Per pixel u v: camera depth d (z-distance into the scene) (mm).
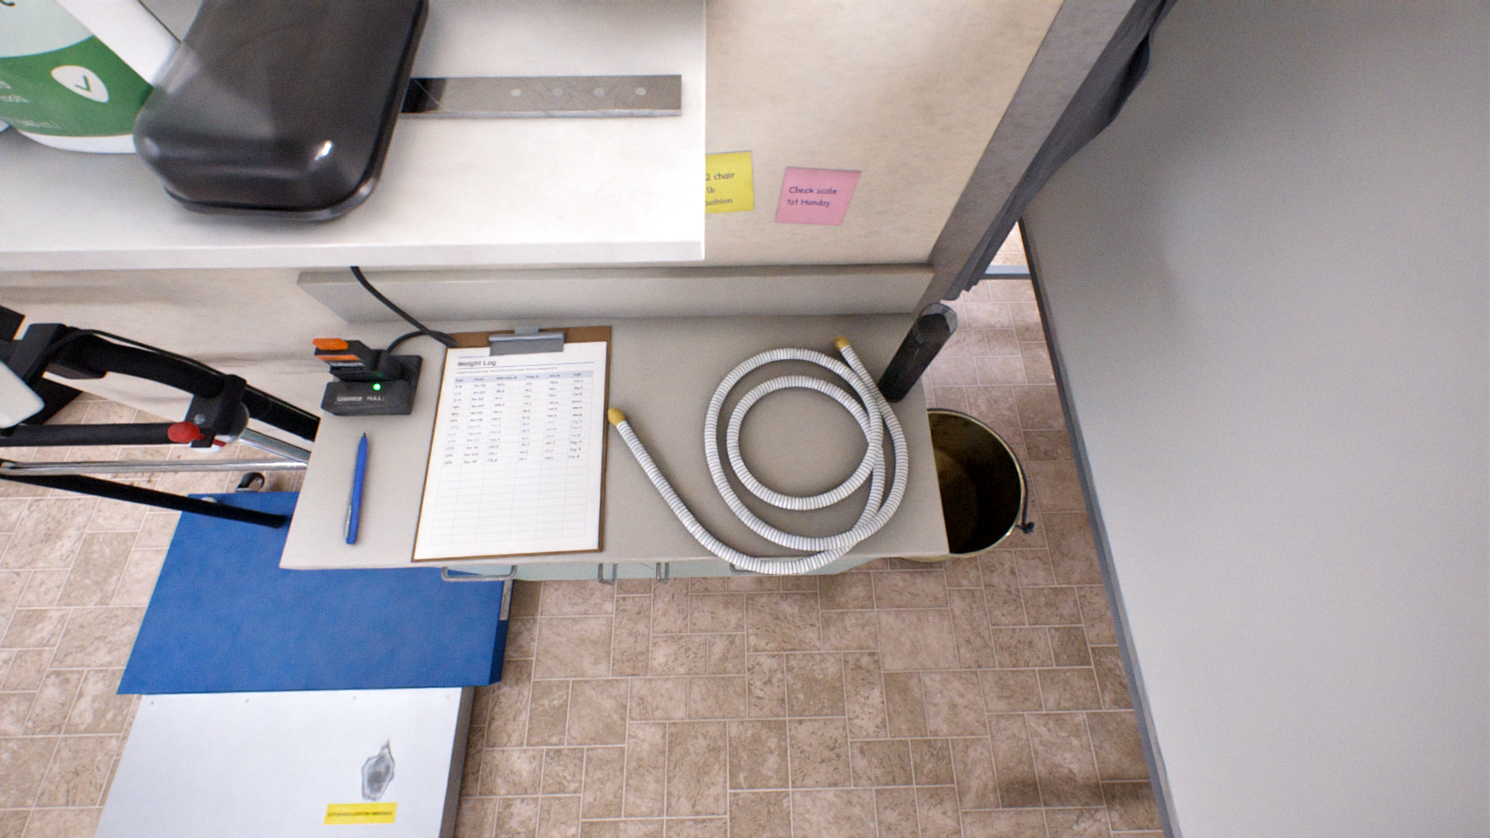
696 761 1262
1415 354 382
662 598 1394
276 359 850
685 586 1405
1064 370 804
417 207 284
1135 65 544
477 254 284
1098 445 721
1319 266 446
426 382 685
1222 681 536
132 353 598
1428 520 376
